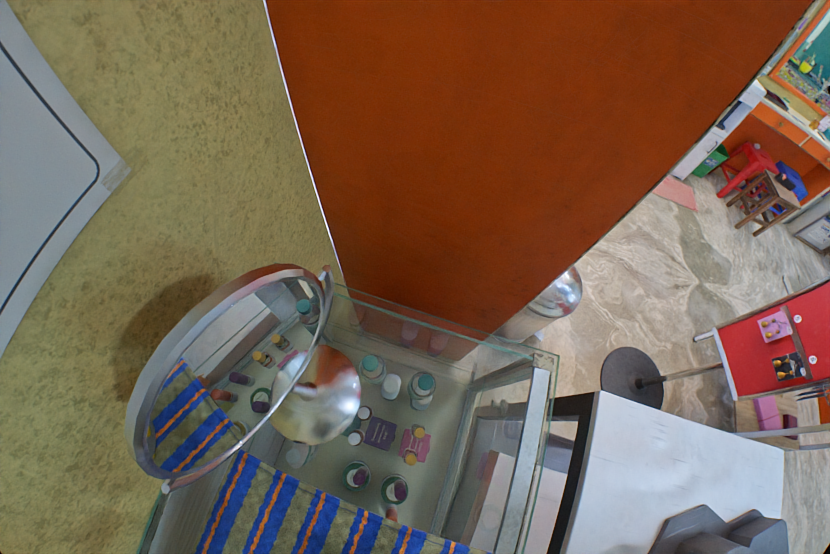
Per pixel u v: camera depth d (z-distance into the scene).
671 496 0.334
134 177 0.189
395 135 0.348
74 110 0.126
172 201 0.233
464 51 0.239
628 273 1.598
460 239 0.492
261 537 0.274
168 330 0.268
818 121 1.362
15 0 0.069
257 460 0.314
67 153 0.131
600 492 0.341
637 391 1.244
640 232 1.752
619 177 0.292
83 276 0.168
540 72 0.233
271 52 0.281
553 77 0.233
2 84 0.081
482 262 0.530
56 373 0.155
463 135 0.319
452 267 0.580
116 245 0.190
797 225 1.904
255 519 0.283
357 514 0.297
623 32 0.180
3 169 0.096
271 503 0.293
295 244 0.493
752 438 0.956
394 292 0.791
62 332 0.158
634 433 0.379
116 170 0.169
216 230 0.301
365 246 0.619
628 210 0.324
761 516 0.295
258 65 0.272
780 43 0.128
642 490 0.341
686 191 1.992
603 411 0.394
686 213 1.887
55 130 0.119
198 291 0.299
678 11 0.150
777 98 1.397
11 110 0.091
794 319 0.538
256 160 0.328
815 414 1.201
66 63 0.112
